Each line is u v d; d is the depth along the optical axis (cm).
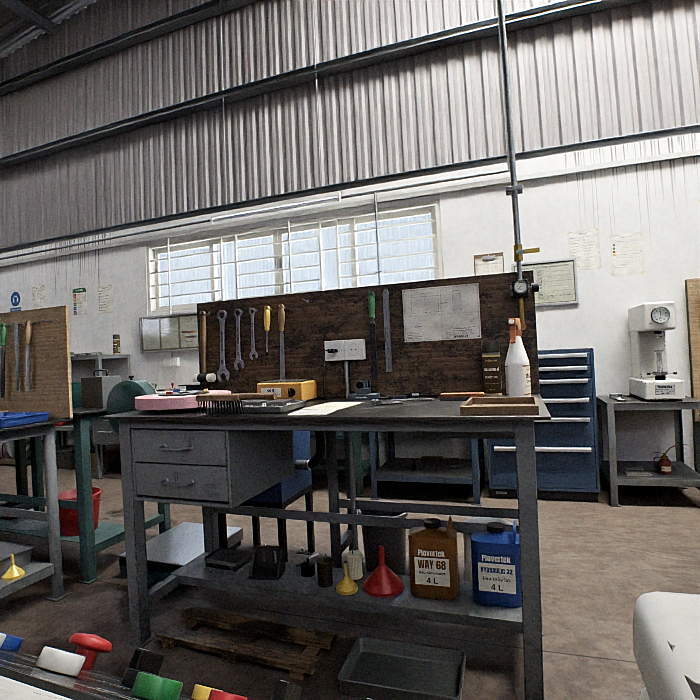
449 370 181.8
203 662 155.7
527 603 122.3
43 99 548.9
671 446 319.7
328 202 373.3
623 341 330.1
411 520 180.6
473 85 378.6
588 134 350.0
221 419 148.3
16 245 541.1
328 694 138.2
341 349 192.9
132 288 479.4
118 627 178.5
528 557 122.3
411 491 344.4
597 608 176.1
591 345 337.1
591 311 337.1
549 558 221.8
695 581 190.2
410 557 164.1
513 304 173.9
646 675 9.5
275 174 439.5
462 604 155.9
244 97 447.4
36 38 554.8
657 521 258.5
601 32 346.3
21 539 275.9
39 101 548.3
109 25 511.4
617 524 258.3
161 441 162.8
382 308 190.8
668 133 325.7
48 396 215.0
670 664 8.4
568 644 155.5
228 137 457.4
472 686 138.4
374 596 164.3
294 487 226.8
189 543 235.7
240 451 159.7
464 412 125.2
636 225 327.2
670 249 320.0
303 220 414.8
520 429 123.1
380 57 396.0
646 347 303.5
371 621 176.8
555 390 304.2
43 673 21.9
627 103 340.8
